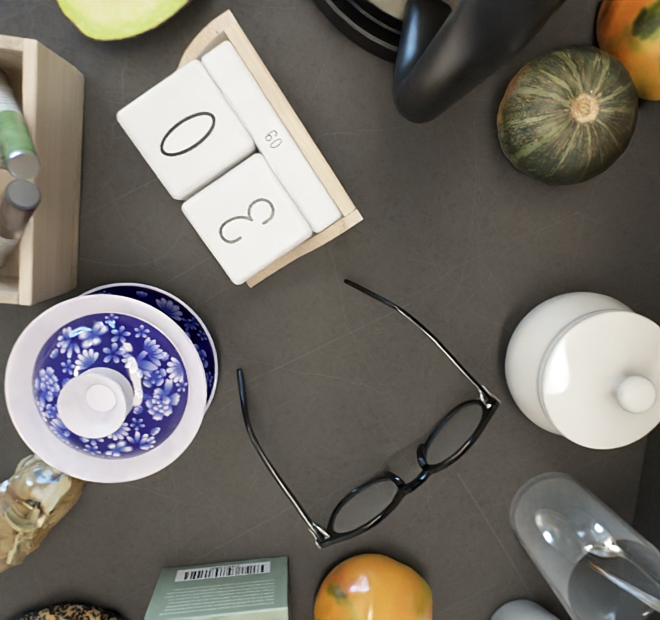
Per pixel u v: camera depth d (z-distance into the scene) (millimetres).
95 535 355
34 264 266
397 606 335
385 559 356
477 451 369
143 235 326
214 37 257
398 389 357
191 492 356
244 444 354
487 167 337
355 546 373
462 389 361
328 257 338
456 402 362
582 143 281
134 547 359
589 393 287
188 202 271
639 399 269
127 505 353
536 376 301
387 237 339
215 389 346
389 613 332
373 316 347
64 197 294
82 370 266
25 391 278
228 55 258
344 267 340
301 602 376
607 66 277
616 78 278
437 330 352
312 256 337
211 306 337
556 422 295
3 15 300
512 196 342
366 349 350
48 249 281
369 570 346
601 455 378
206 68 260
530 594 392
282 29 313
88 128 313
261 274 322
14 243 255
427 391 359
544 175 298
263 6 311
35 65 249
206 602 328
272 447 356
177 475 353
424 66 197
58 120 278
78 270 326
